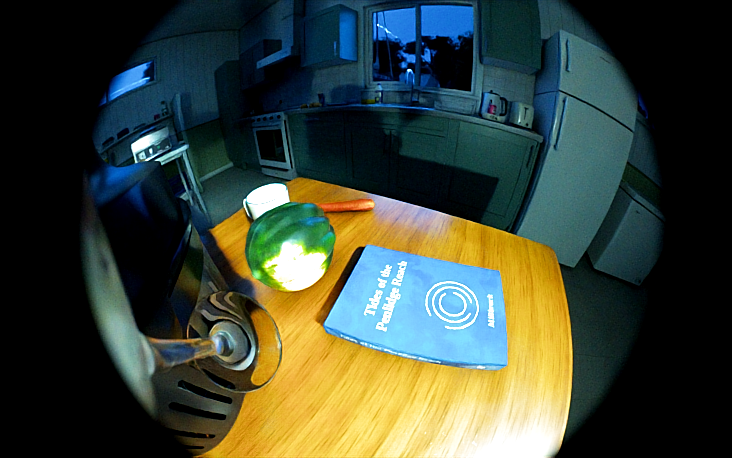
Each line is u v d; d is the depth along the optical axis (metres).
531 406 0.103
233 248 0.331
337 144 1.774
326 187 0.540
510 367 0.155
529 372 0.141
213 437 0.053
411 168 1.550
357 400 0.147
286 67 2.118
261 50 1.753
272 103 2.594
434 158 1.409
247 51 1.843
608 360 0.364
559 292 0.227
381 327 0.201
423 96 1.647
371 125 1.502
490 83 1.265
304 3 1.400
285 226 0.213
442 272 0.266
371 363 0.183
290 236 0.207
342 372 0.173
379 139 1.547
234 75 2.090
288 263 0.200
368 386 0.161
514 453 0.060
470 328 0.191
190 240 0.114
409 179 1.612
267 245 0.198
